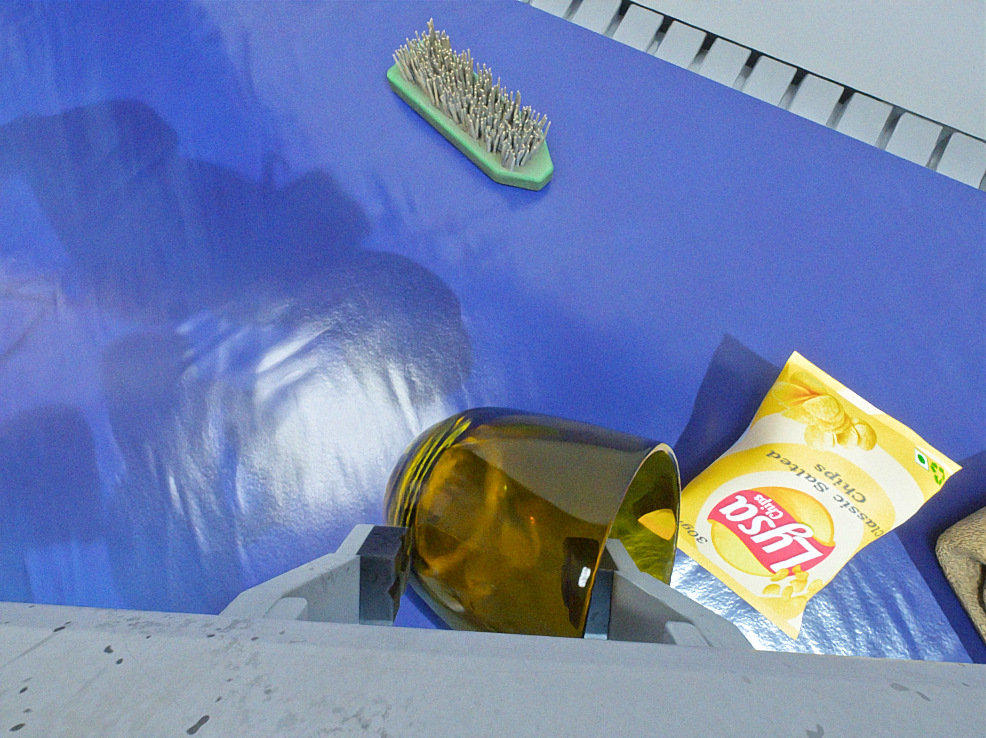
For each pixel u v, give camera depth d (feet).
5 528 0.970
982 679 0.169
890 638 0.826
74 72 1.179
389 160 1.072
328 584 0.265
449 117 1.012
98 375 1.020
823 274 0.955
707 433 0.912
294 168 1.084
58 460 0.990
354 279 1.022
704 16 1.054
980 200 0.962
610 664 0.166
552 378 0.952
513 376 0.959
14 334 1.053
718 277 0.969
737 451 0.817
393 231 1.038
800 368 0.805
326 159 1.083
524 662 0.164
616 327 0.963
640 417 0.926
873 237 0.962
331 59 1.134
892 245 0.957
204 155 1.107
